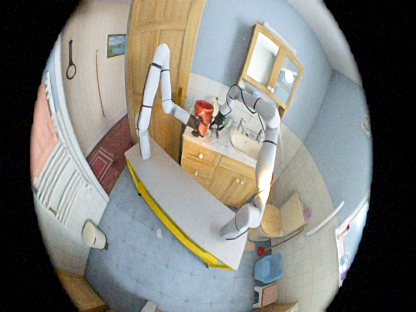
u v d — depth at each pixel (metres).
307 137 0.923
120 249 0.700
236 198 1.272
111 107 1.584
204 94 1.050
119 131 1.766
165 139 1.313
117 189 1.107
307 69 0.494
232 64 0.814
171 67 0.796
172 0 0.383
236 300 0.643
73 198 0.336
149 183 0.683
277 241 1.067
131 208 1.055
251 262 0.988
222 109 0.691
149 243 0.900
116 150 1.470
